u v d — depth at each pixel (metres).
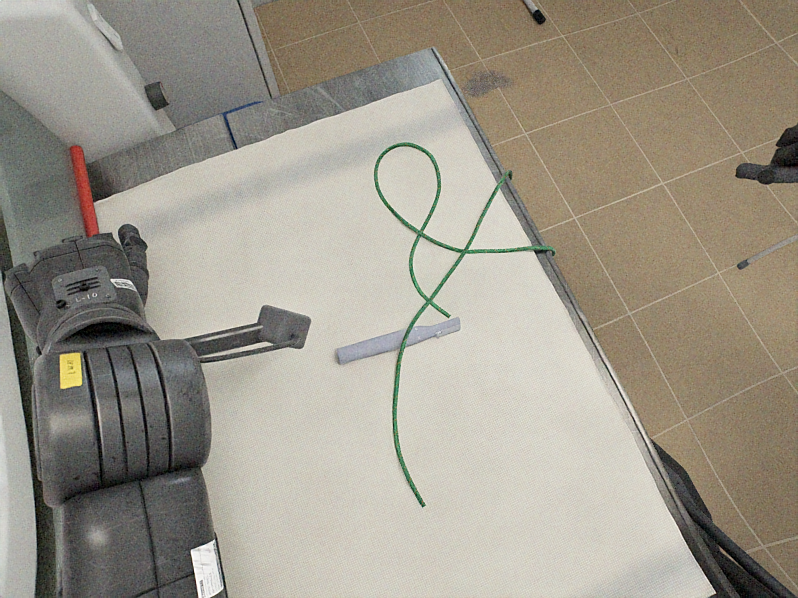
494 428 0.519
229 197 0.605
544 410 0.524
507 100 1.659
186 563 0.207
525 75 1.693
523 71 1.698
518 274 0.574
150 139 0.636
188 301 0.562
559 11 1.791
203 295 0.565
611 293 1.443
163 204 0.602
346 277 0.572
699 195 1.546
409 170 0.617
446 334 0.543
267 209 0.600
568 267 1.469
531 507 0.494
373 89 0.658
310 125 0.638
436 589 0.471
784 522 1.248
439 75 0.666
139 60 1.140
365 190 0.609
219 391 0.531
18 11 0.453
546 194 1.546
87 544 0.190
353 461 0.509
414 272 0.574
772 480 1.277
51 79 0.506
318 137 0.632
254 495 0.499
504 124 1.628
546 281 0.571
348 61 1.713
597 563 0.477
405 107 0.647
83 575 0.188
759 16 1.770
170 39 1.124
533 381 0.533
